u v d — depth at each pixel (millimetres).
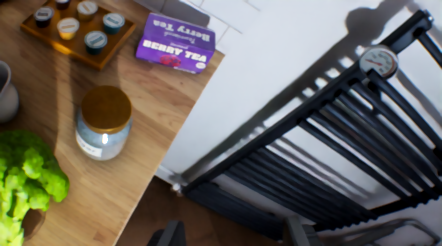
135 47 561
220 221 1418
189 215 1367
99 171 424
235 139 925
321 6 488
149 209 1300
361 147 589
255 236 1454
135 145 471
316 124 737
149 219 1276
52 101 437
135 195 432
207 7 576
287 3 512
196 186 1102
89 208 390
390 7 424
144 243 1210
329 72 598
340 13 482
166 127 511
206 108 857
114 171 435
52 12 471
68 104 449
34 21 477
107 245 376
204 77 599
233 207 1116
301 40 566
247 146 782
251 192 1182
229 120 861
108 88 373
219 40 635
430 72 477
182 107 544
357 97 616
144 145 478
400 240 1095
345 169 835
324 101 549
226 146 976
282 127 657
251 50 636
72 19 484
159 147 488
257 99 750
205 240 1337
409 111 456
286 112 746
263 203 1228
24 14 478
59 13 511
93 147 379
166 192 1375
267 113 777
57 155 404
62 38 484
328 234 1277
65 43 489
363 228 1109
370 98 477
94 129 346
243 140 914
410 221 898
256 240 1445
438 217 843
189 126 965
